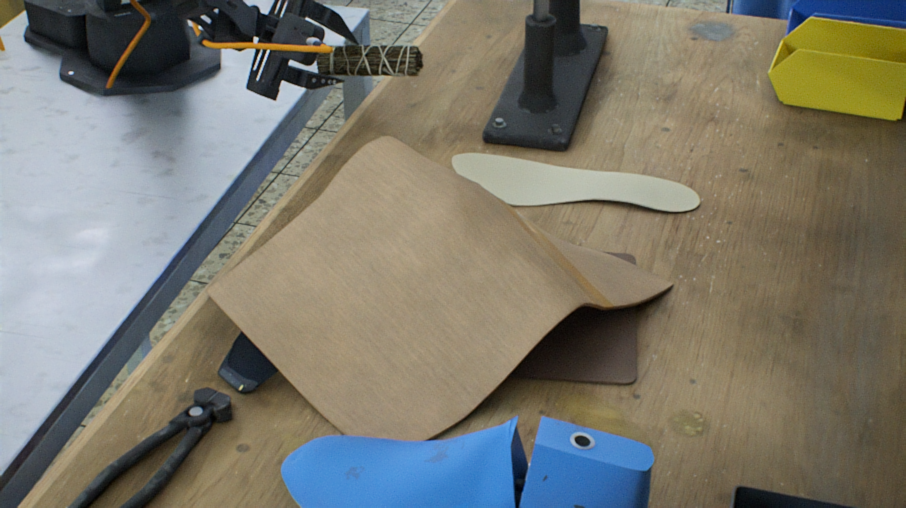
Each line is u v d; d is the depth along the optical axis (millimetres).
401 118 1524
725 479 1002
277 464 1019
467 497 917
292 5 1477
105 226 1324
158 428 1057
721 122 1511
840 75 1502
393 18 4057
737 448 1032
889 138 1474
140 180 1404
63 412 1104
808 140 1472
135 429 1055
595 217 1333
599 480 889
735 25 1752
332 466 951
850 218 1328
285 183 3180
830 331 1163
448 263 1084
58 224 1328
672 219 1328
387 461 946
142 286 1232
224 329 1171
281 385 1103
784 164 1425
